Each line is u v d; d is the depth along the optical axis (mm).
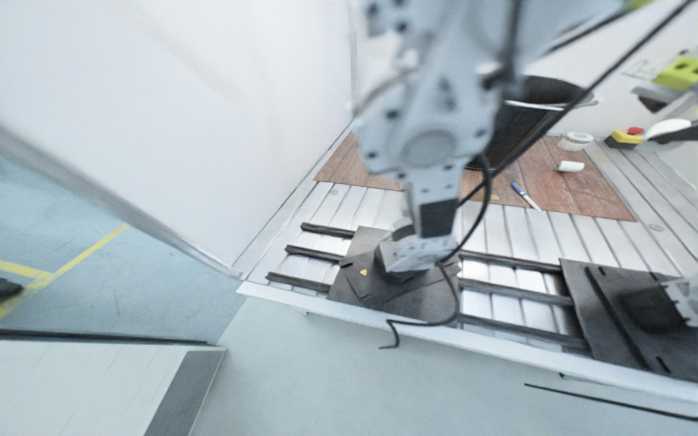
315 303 442
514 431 772
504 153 648
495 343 387
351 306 437
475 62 104
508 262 478
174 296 1141
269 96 475
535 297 421
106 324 1050
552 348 377
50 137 209
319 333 1005
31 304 1126
